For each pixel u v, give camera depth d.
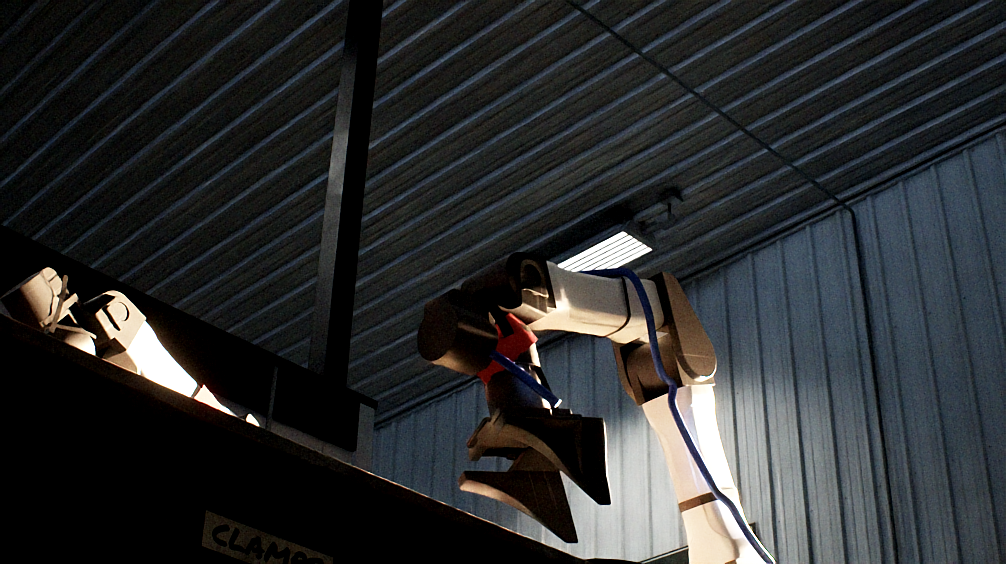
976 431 7.453
